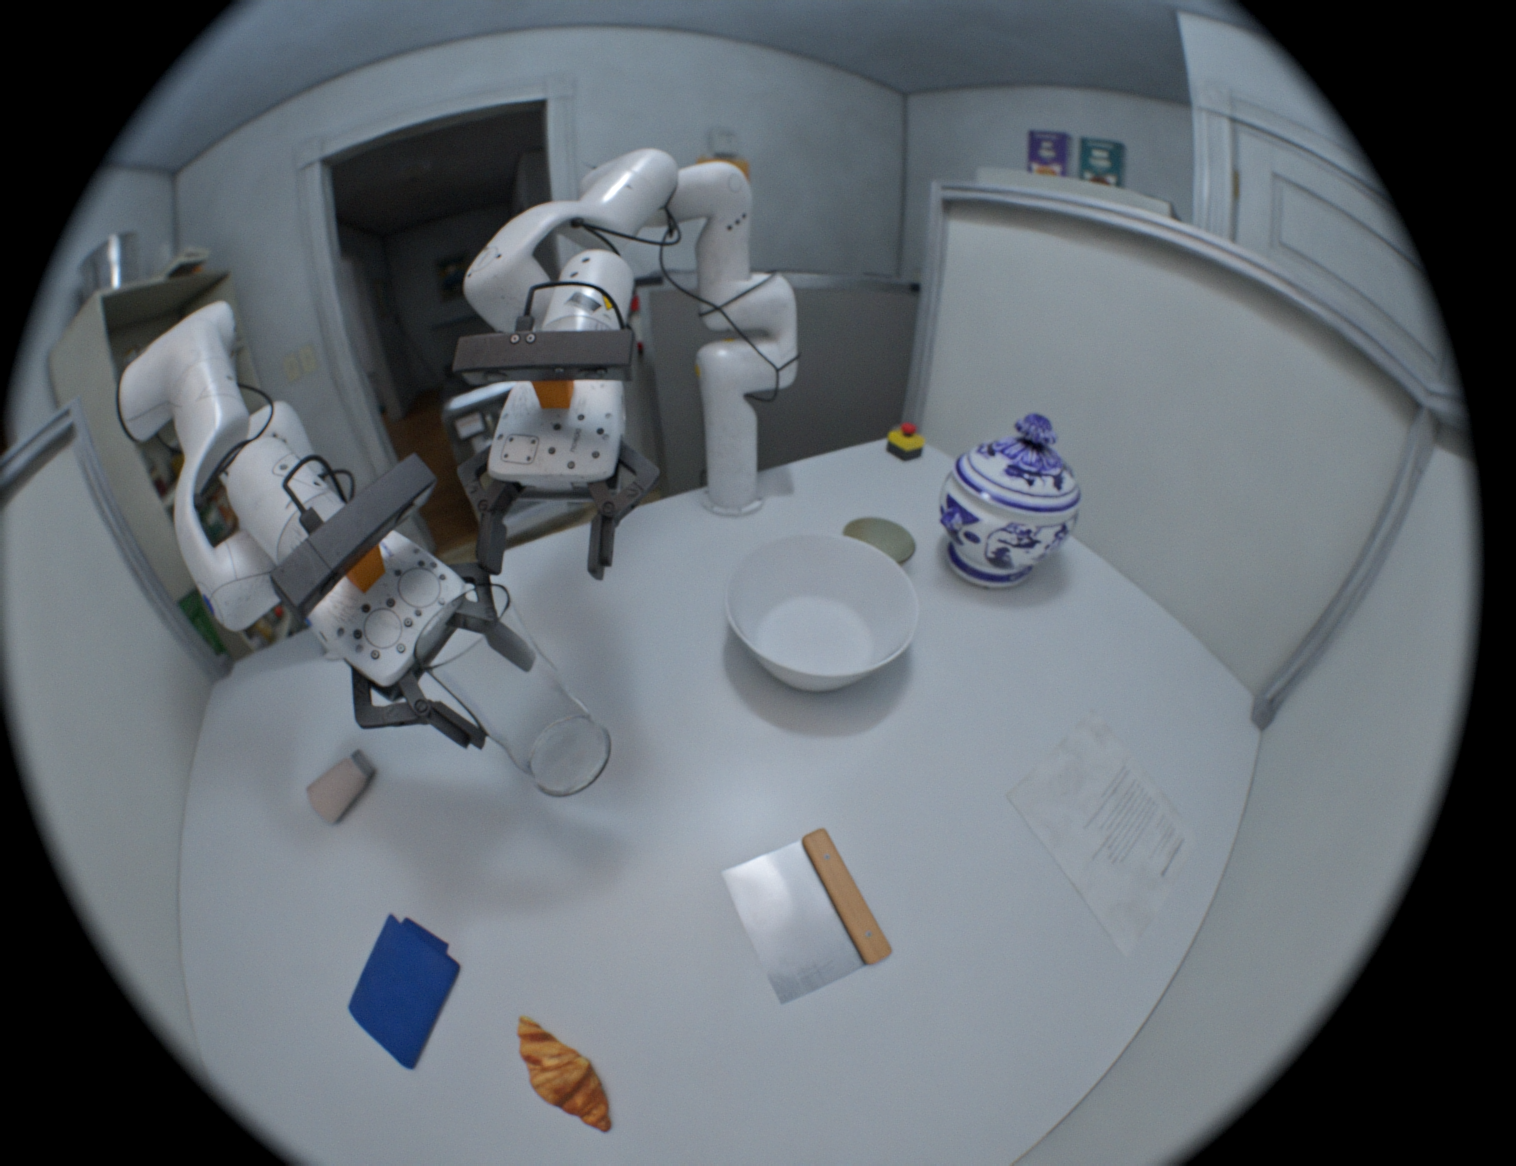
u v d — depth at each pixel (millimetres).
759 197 1661
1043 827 345
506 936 279
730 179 446
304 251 798
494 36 621
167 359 112
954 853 346
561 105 995
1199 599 497
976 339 811
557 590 664
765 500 853
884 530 700
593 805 404
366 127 624
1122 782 358
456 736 220
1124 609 587
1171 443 491
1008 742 437
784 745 463
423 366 4748
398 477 209
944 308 850
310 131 468
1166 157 587
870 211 1944
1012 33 529
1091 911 252
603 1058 194
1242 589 403
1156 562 580
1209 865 220
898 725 474
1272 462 303
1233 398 344
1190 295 345
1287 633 308
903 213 2026
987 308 749
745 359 642
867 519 700
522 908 306
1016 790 387
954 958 259
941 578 670
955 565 670
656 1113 151
